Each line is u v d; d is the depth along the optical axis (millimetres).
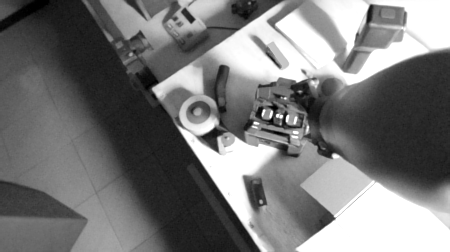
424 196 172
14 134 1920
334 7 857
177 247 1493
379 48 615
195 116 723
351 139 226
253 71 815
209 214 1533
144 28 1125
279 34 850
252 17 1066
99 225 1599
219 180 710
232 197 689
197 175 1624
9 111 2001
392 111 177
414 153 159
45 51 2169
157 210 1583
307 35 798
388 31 561
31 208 1305
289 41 831
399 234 605
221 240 1474
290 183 682
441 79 155
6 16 2232
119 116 1851
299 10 836
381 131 183
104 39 2126
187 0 1148
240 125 758
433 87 157
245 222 663
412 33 782
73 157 1787
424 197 174
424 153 155
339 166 569
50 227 1323
